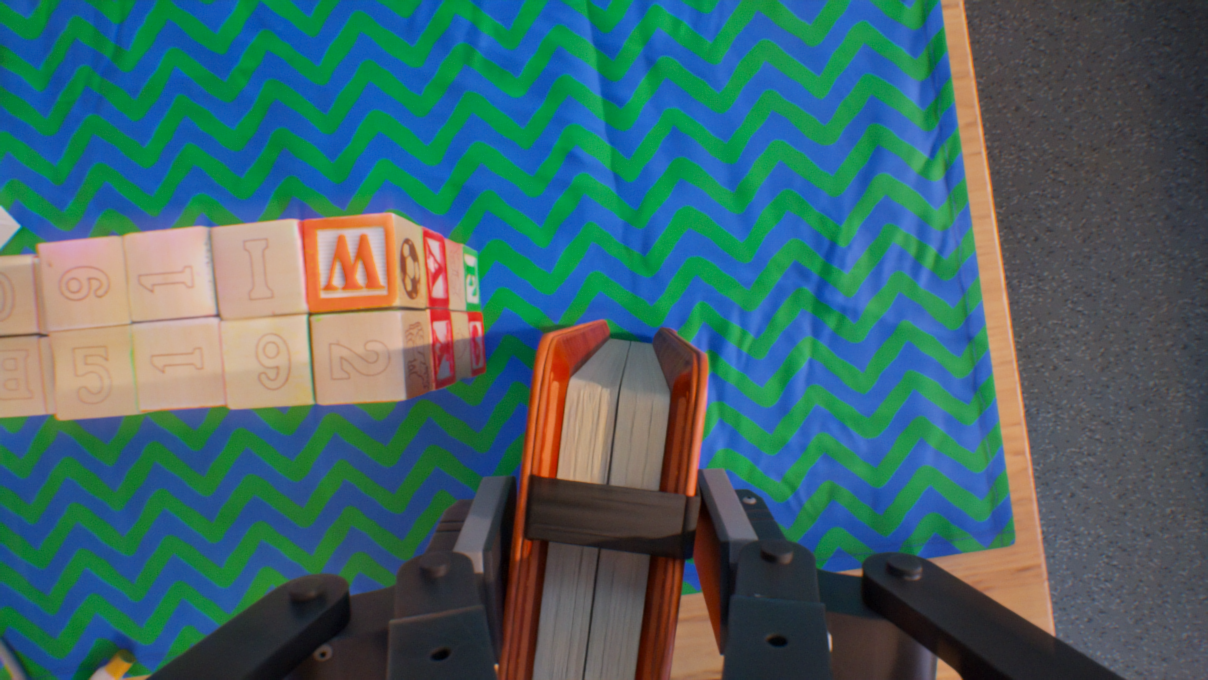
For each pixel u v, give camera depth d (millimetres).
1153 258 1055
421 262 255
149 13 349
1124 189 1053
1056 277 1061
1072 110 1051
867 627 104
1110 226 1056
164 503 360
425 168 348
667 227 345
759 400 346
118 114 352
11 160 355
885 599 102
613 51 342
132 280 231
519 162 346
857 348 344
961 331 342
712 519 128
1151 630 1077
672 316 346
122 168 354
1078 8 1045
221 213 353
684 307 346
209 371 231
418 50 346
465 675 78
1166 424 1064
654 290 346
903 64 338
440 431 353
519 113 345
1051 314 1064
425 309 259
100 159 354
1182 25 1040
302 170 350
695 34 341
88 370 233
